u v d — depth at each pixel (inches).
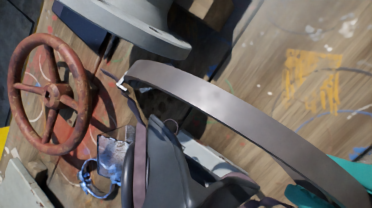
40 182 22.03
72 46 17.78
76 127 14.09
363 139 10.03
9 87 17.12
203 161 13.12
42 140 16.49
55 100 15.71
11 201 21.96
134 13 8.04
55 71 15.73
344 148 10.40
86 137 18.38
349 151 10.33
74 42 17.61
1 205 23.08
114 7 7.37
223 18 11.26
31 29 67.47
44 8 18.72
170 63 13.29
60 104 16.03
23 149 23.29
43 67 19.86
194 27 12.89
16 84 17.14
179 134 13.61
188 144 13.42
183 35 13.27
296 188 3.62
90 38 16.27
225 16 11.31
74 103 14.62
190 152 13.43
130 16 7.64
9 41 73.71
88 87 13.82
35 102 21.16
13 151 24.28
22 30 69.59
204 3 9.22
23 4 67.66
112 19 6.56
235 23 11.82
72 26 16.96
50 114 16.42
